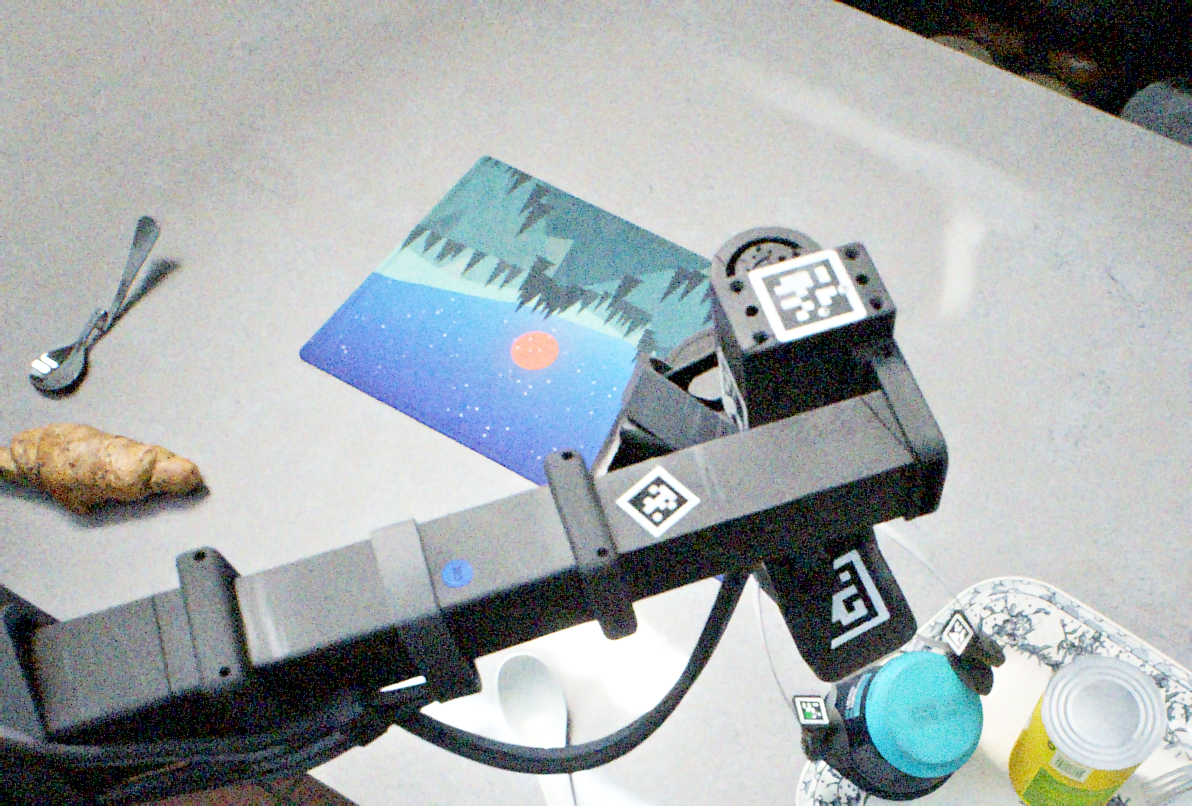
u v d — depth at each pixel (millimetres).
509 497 321
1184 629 762
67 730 294
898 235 883
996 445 814
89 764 298
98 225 885
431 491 799
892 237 882
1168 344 846
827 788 687
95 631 303
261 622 306
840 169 907
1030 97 935
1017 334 849
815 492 324
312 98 933
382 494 798
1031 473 805
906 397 331
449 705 741
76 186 899
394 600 307
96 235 881
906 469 330
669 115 927
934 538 786
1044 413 823
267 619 307
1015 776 701
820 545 468
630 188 899
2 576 774
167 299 859
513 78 942
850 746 674
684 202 894
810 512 333
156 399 826
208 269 869
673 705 360
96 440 764
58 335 847
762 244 366
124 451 767
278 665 304
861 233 883
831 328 327
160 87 937
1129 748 615
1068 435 817
